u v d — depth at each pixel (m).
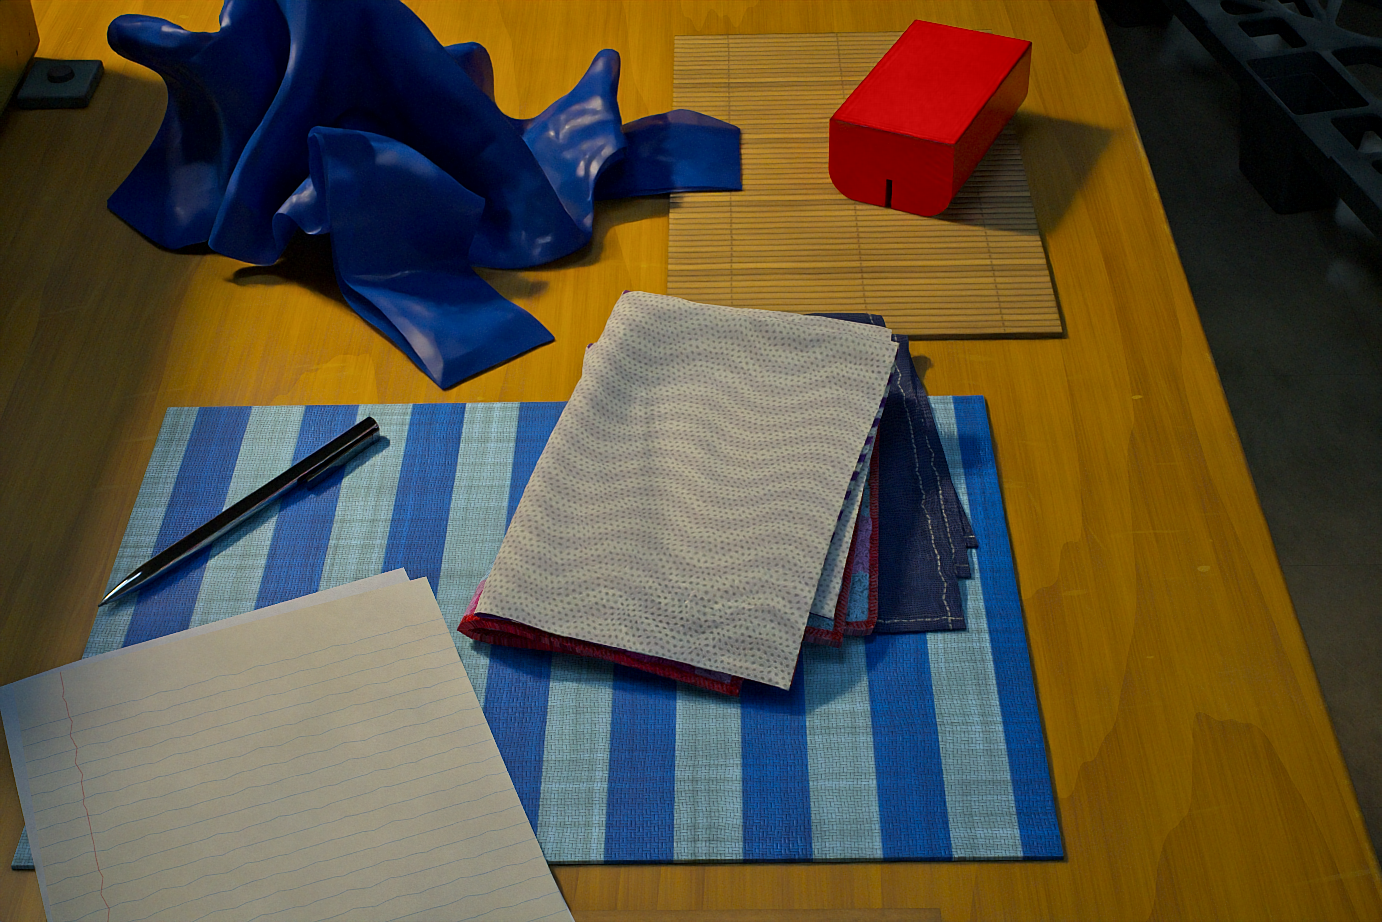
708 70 1.047
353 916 0.624
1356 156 2.265
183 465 0.805
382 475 0.797
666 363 0.792
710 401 0.781
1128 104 1.016
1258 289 2.316
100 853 0.649
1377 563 1.950
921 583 0.734
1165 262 0.903
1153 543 0.757
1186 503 0.774
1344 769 0.668
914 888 0.634
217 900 0.632
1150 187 0.953
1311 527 1.994
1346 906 0.624
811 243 0.917
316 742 0.684
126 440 0.822
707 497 0.737
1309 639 1.872
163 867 0.644
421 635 0.724
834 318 0.854
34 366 0.863
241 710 0.696
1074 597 0.735
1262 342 2.236
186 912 0.629
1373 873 0.633
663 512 0.733
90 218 0.955
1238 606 0.729
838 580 0.714
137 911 0.631
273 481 0.783
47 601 0.748
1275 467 2.067
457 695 0.700
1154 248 0.912
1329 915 0.621
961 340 0.861
